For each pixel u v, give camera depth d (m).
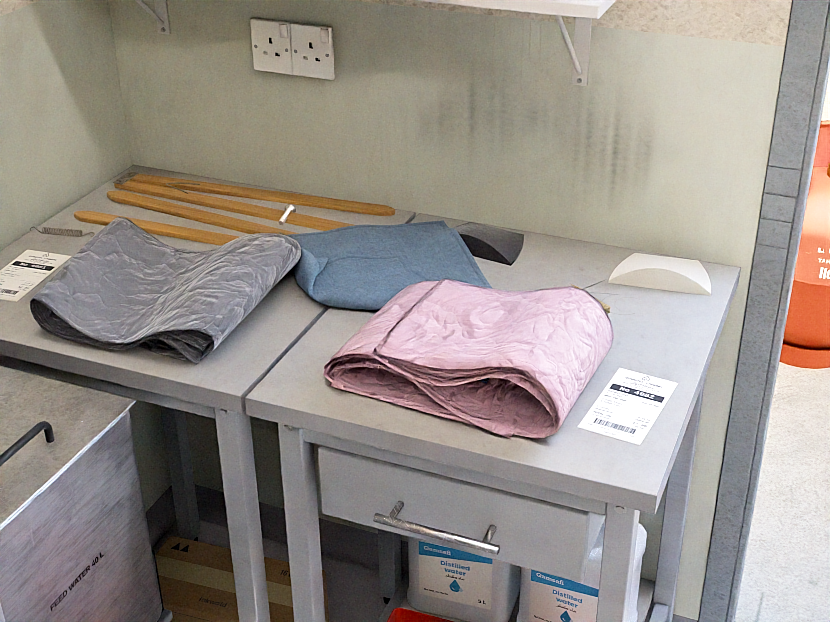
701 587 2.158
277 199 2.014
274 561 2.246
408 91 1.906
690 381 1.530
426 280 1.754
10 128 1.876
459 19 1.812
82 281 1.641
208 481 2.541
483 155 1.908
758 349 1.877
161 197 2.039
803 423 2.906
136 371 1.563
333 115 1.982
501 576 1.959
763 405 1.922
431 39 1.846
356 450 1.521
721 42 1.676
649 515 2.126
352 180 2.029
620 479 1.356
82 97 2.030
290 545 1.650
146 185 2.063
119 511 1.510
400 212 1.979
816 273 2.958
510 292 1.583
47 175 1.982
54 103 1.965
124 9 2.043
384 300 1.680
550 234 1.930
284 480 1.592
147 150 2.172
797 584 2.420
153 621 1.645
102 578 1.502
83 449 1.406
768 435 2.864
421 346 1.470
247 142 2.076
